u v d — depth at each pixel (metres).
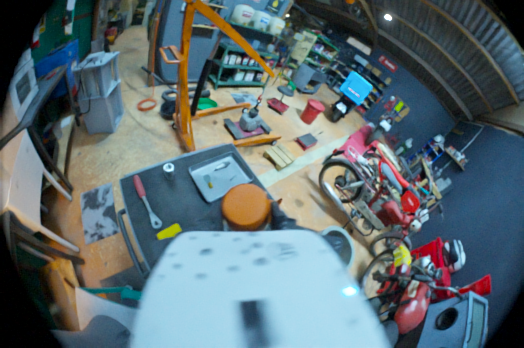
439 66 2.423
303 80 3.800
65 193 0.516
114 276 0.570
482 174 1.171
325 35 5.827
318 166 2.334
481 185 1.106
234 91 2.719
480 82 1.130
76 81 0.514
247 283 0.051
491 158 1.000
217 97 2.381
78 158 0.803
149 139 1.401
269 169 1.884
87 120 0.873
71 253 0.392
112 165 1.030
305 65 3.584
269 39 2.601
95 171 0.890
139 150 1.273
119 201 0.919
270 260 0.067
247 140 1.761
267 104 2.881
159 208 0.395
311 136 2.617
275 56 2.617
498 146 0.822
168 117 1.626
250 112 1.914
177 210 0.421
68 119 0.682
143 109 1.567
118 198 0.926
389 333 0.326
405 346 0.385
